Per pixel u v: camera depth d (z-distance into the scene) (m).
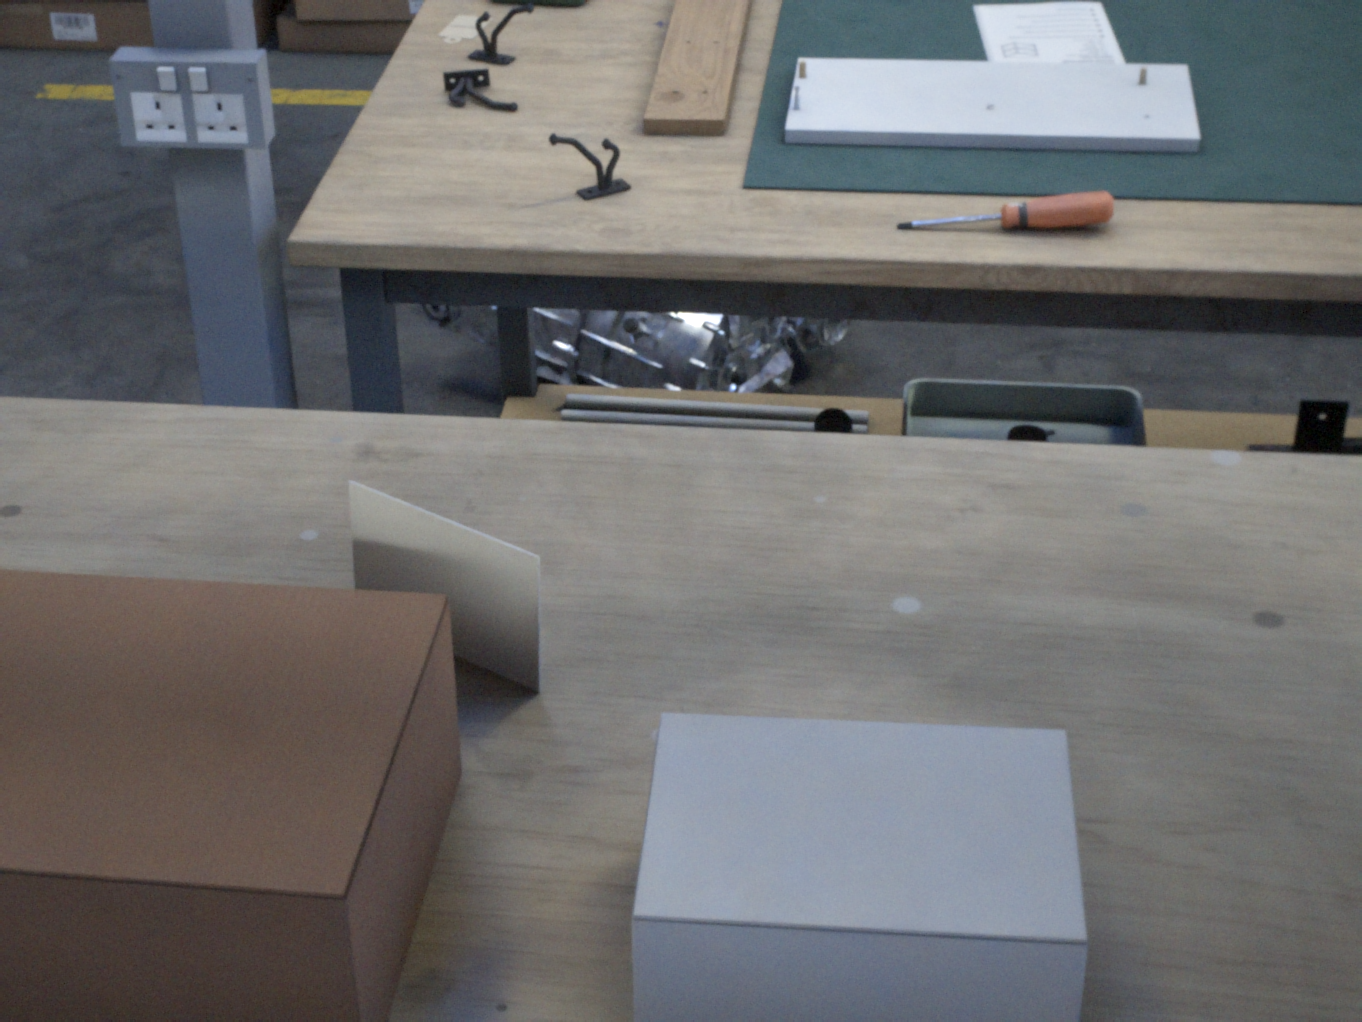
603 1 2.852
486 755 0.770
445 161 2.470
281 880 0.616
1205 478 0.893
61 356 3.963
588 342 3.564
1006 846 0.645
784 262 2.248
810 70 2.582
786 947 0.628
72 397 3.840
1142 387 3.704
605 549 0.871
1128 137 2.393
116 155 4.673
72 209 4.465
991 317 2.292
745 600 0.839
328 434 0.953
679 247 2.270
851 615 0.828
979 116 2.454
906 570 0.850
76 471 0.937
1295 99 2.493
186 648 0.708
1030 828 0.651
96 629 0.719
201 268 2.394
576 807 0.746
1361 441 3.023
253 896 0.616
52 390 3.863
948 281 2.230
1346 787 0.736
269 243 2.414
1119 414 3.115
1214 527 0.865
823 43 2.691
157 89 2.250
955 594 0.836
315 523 0.896
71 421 0.972
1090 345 3.828
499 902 0.710
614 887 0.713
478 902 0.710
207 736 0.670
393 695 0.683
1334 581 0.832
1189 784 0.741
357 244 2.315
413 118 2.572
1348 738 0.757
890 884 0.634
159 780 0.654
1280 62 2.581
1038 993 0.625
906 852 0.645
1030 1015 0.629
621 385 3.569
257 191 2.361
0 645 0.714
